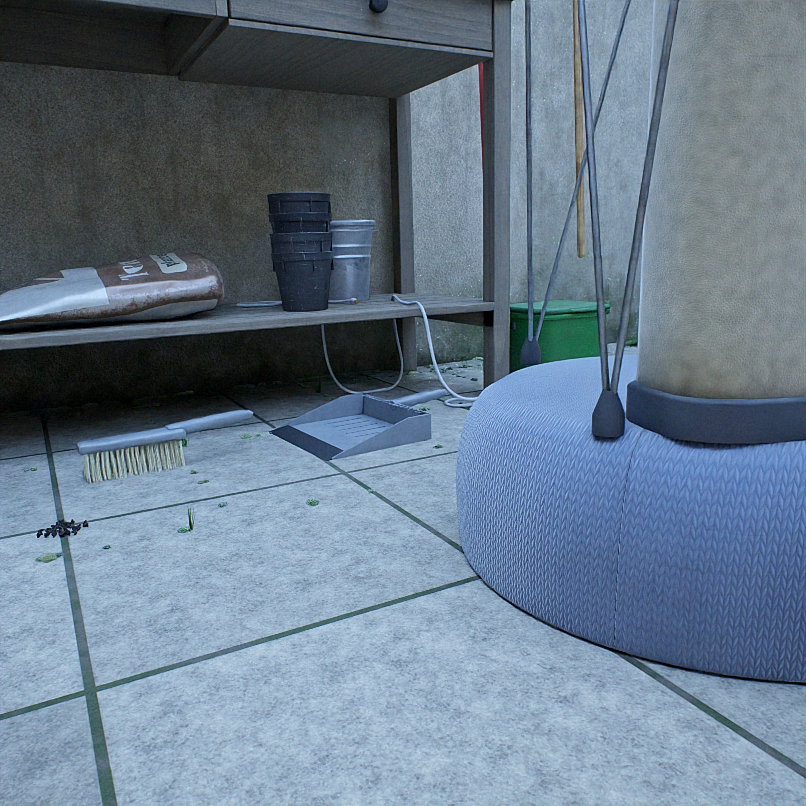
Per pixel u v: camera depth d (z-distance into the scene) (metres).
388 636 0.627
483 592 0.701
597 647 0.600
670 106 0.541
